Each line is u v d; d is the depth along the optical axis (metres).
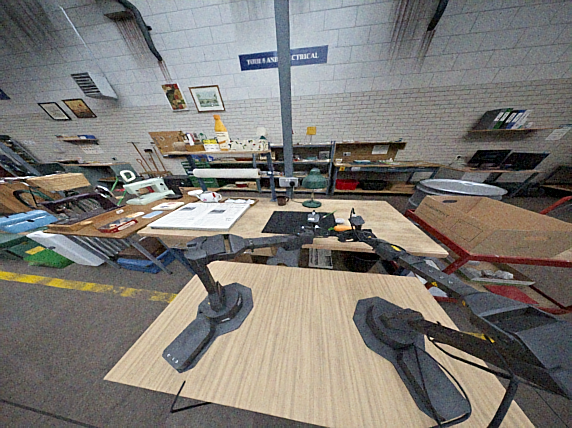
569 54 1.992
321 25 2.101
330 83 2.490
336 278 0.664
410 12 1.935
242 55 2.402
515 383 0.179
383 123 2.760
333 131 2.950
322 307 0.548
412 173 3.229
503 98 2.344
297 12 2.054
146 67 2.666
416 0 1.874
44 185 1.778
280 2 0.616
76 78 2.668
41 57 2.768
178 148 0.942
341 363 0.409
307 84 2.536
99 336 0.935
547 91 2.237
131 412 0.665
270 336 0.469
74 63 2.764
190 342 0.425
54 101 3.265
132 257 1.335
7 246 1.440
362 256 1.267
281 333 0.476
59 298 1.177
